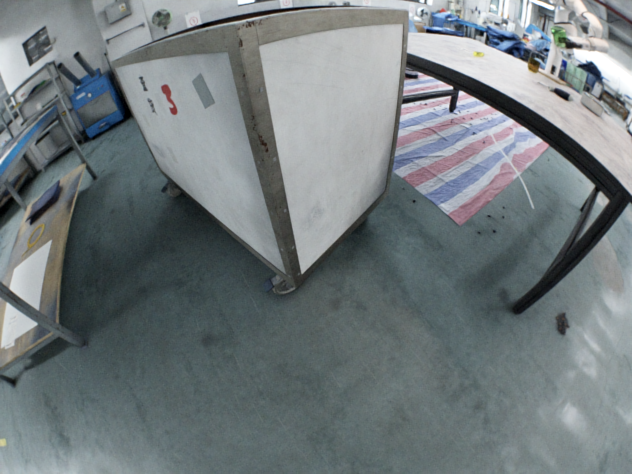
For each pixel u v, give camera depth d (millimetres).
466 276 974
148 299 1030
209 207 996
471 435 594
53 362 804
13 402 585
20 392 644
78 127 2570
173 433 677
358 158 723
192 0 2280
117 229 1340
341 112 549
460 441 590
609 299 727
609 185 334
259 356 861
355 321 916
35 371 751
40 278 901
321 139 549
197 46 341
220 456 635
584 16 332
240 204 704
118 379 794
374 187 929
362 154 729
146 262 1161
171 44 385
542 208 1167
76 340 825
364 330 891
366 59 503
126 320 966
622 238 926
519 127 1804
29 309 589
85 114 2216
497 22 2704
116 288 1075
